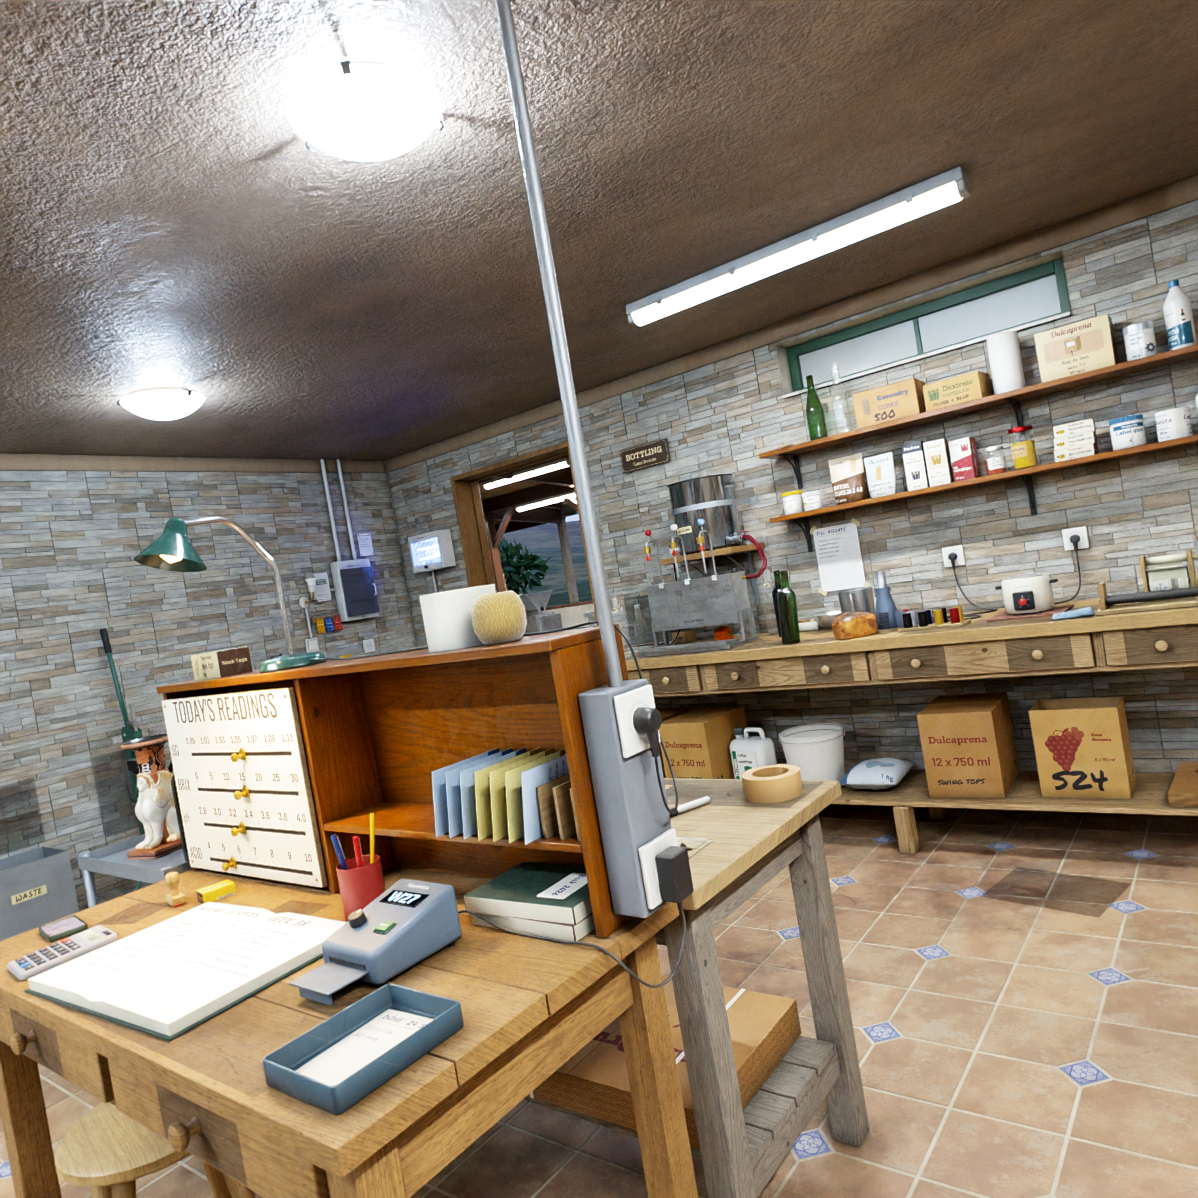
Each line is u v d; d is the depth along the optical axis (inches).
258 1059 38.23
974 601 139.60
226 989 44.77
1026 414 131.74
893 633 126.13
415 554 216.56
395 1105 32.89
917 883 116.77
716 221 104.28
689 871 45.16
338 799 61.24
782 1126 59.76
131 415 145.30
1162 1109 66.42
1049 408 129.79
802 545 156.64
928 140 92.00
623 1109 61.48
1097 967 88.23
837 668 128.90
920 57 75.63
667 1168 47.84
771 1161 58.05
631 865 44.39
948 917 105.06
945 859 123.56
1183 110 95.00
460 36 62.74
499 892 49.59
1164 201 118.25
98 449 164.31
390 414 175.08
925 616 124.24
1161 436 117.10
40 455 160.86
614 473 180.75
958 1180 62.66
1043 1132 66.08
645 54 68.59
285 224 86.95
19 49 56.77
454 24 61.35
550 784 48.13
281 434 176.75
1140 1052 73.64
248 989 45.33
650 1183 48.75
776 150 88.55
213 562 184.95
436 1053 36.20
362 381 147.88
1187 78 87.71
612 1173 69.48
